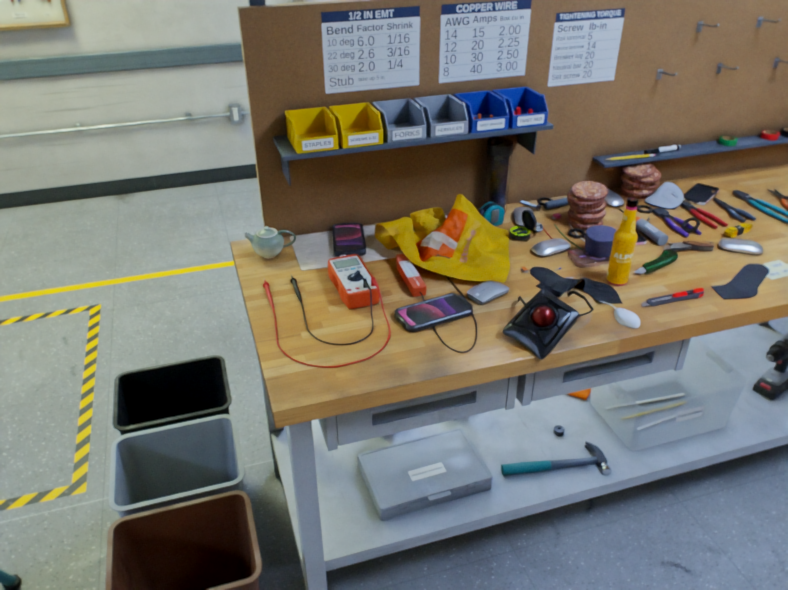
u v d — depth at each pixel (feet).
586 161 7.067
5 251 12.467
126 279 11.580
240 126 14.674
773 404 7.713
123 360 9.672
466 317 5.271
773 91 7.347
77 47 12.964
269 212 6.273
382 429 4.937
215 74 13.974
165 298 11.062
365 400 4.560
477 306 5.402
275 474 7.735
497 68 6.233
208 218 13.583
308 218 6.426
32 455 8.113
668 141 7.259
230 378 9.313
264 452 8.128
